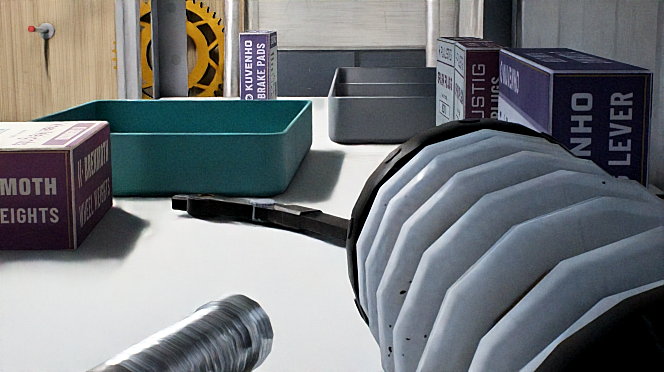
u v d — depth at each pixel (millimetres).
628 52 827
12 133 585
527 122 517
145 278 481
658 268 175
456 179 268
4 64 2202
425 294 233
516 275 203
